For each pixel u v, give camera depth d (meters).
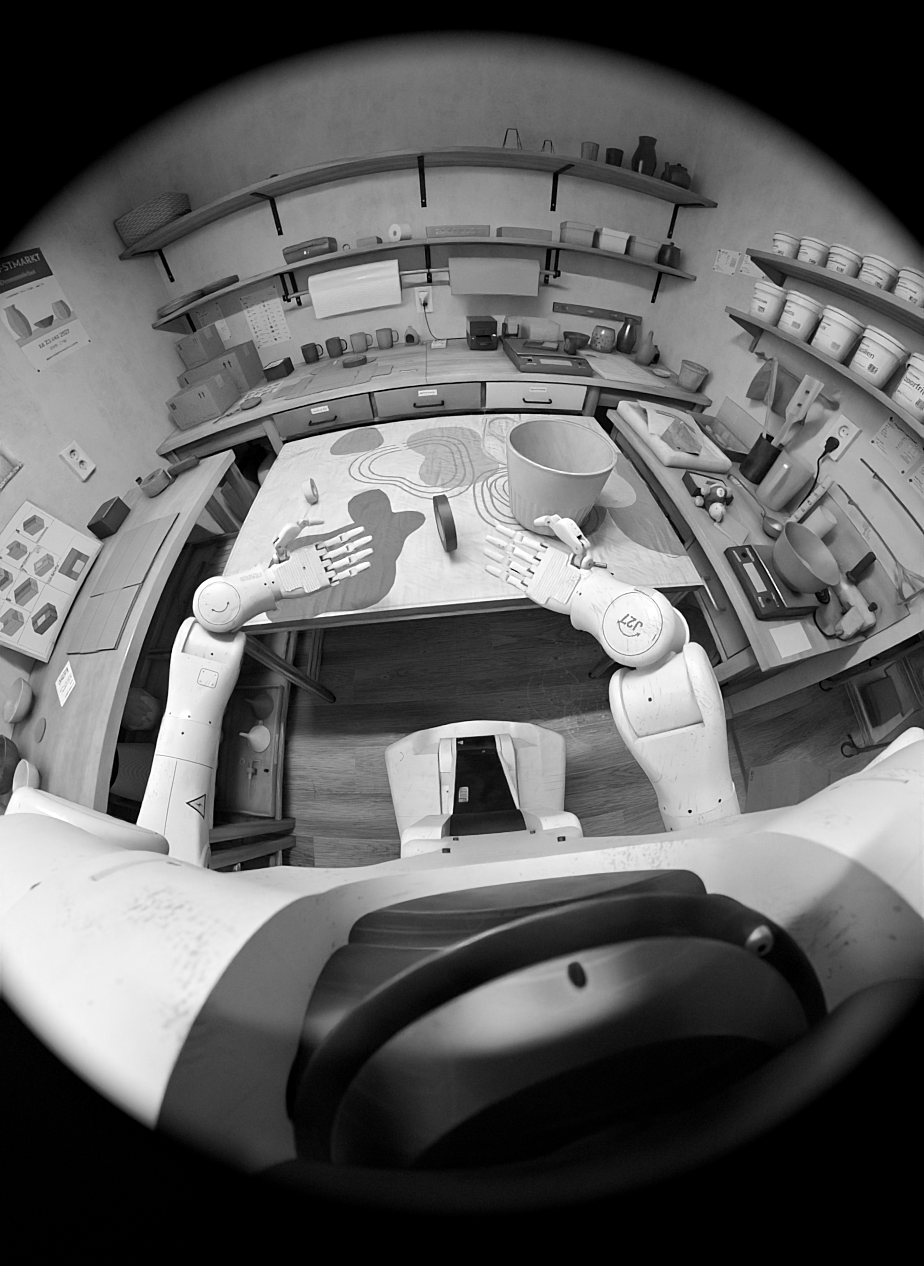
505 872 0.114
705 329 0.824
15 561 0.360
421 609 0.629
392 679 1.337
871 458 0.397
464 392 0.997
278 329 1.037
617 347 1.188
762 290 0.425
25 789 0.053
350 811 1.070
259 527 0.762
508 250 0.850
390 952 0.061
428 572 0.659
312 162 0.399
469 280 0.875
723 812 0.194
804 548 0.525
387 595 0.634
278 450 1.109
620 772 1.114
